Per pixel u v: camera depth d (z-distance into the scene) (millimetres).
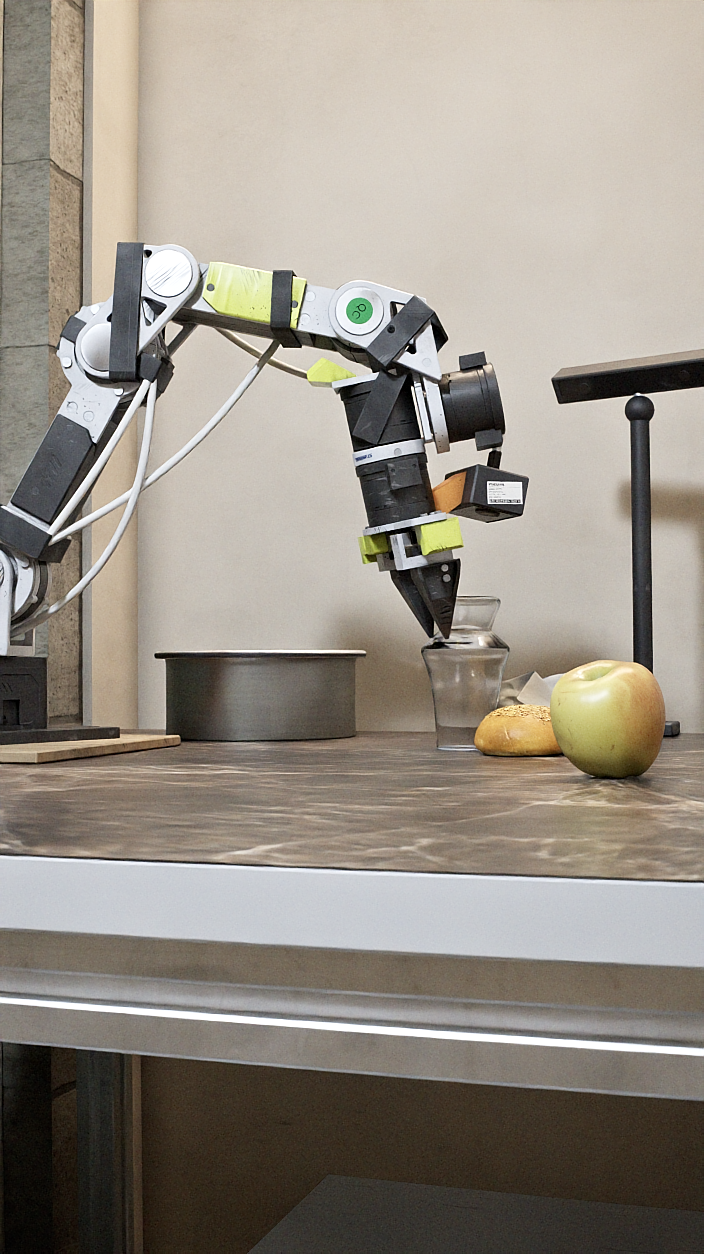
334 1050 510
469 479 1157
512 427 1642
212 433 1755
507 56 1653
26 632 1203
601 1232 1084
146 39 1795
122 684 1739
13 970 562
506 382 1645
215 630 1747
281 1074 1709
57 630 1622
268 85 1743
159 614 1771
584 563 1614
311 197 1722
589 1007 483
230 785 840
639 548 1368
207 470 1755
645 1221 1104
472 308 1659
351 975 508
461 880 487
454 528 1087
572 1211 1127
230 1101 1728
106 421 1143
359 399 1135
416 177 1683
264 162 1742
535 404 1634
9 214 1630
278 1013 527
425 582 1125
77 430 1141
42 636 1604
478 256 1658
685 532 1580
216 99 1763
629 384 1375
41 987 558
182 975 529
